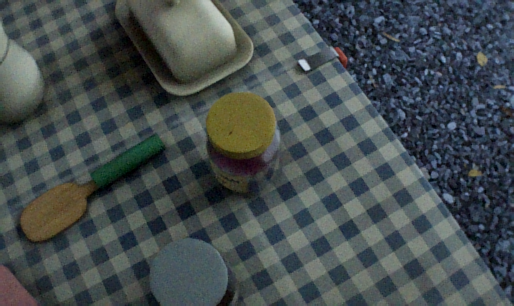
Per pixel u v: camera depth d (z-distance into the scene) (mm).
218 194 522
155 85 584
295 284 478
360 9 1550
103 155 550
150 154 530
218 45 548
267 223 506
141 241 506
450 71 1430
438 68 1441
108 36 621
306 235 498
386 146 532
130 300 481
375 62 1459
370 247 488
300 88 569
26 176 546
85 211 524
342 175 522
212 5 555
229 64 580
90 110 576
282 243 496
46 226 510
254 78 578
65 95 588
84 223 518
